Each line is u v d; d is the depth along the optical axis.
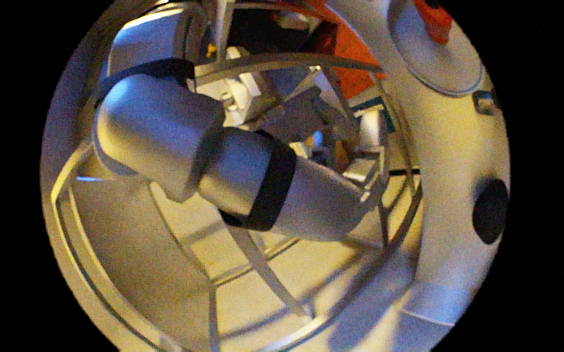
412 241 0.320
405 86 0.125
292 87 1.143
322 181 0.055
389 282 0.253
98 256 0.085
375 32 0.106
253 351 0.156
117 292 0.081
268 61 0.198
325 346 0.158
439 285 0.098
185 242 0.775
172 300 0.227
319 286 0.395
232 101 0.940
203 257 0.807
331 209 0.057
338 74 0.975
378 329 0.133
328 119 0.090
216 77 0.180
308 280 0.447
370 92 0.688
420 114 0.124
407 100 0.134
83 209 0.090
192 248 0.788
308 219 0.053
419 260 0.176
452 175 0.099
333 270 0.439
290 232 0.053
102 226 0.138
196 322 0.230
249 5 0.377
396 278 0.248
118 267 0.128
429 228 0.153
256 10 0.921
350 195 0.061
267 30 1.044
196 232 0.811
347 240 0.559
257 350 0.159
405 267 0.257
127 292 0.105
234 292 0.507
